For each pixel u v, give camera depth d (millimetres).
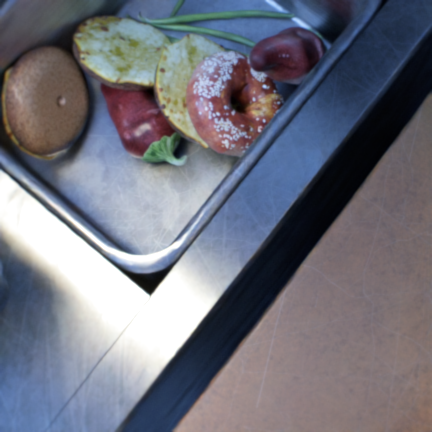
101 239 516
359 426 505
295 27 671
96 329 499
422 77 825
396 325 522
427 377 513
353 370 514
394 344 519
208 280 508
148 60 671
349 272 531
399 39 553
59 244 513
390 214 541
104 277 508
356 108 539
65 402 487
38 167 690
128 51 668
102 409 486
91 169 690
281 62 637
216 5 732
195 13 729
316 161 530
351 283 529
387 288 528
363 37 553
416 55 606
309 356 516
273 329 521
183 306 504
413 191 546
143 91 670
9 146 686
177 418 975
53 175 688
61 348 496
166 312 503
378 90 543
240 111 677
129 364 494
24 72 610
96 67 635
